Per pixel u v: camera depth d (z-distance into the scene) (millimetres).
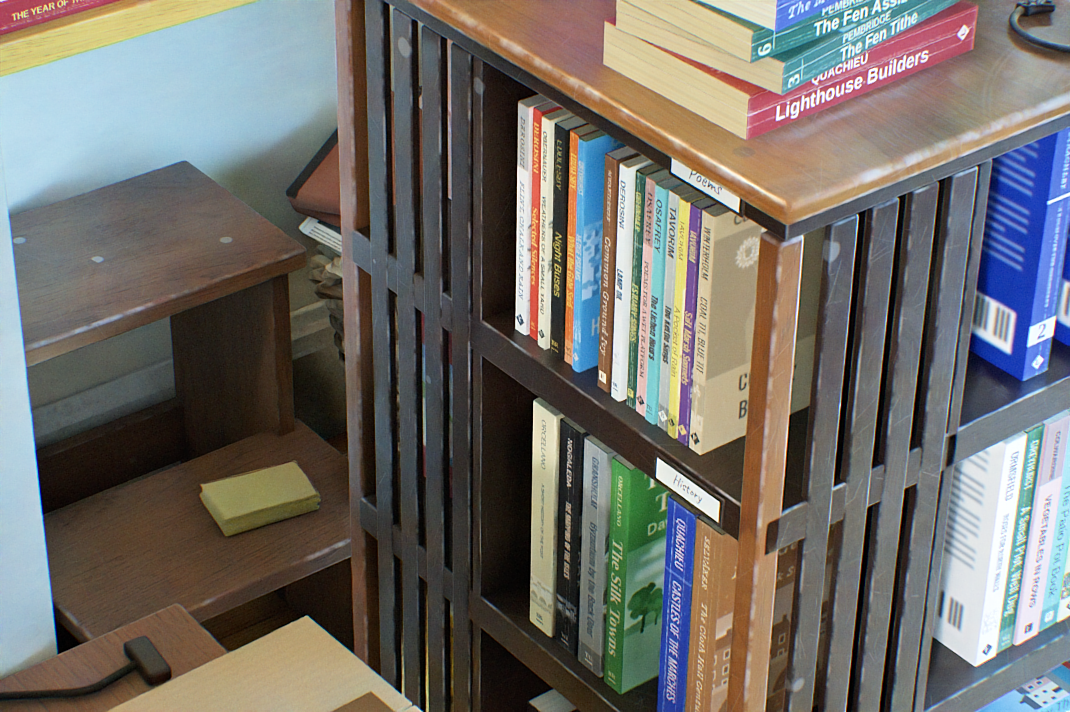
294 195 2481
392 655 2091
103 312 2323
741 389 1668
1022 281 1719
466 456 1885
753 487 1600
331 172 2477
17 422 2141
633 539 1776
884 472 1668
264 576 2342
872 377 1612
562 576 1859
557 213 1708
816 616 1692
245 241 2434
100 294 2349
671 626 1765
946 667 1878
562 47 1613
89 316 2317
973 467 1808
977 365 1767
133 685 1733
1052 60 1607
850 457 1637
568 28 1636
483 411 1851
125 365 2689
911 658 1790
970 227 1607
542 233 1730
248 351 2522
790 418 1709
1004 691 1894
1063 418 1802
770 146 1505
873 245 1552
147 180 2532
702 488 1650
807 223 1504
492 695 2003
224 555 2366
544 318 1763
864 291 1570
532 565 1888
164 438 2689
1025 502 1824
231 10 2570
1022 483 1810
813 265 1657
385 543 2035
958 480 1826
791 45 1500
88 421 2671
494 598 1939
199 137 2616
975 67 1597
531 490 1923
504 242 1786
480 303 1800
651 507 1773
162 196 2505
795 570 1665
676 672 1779
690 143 1508
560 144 1679
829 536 1757
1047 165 1664
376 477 2011
